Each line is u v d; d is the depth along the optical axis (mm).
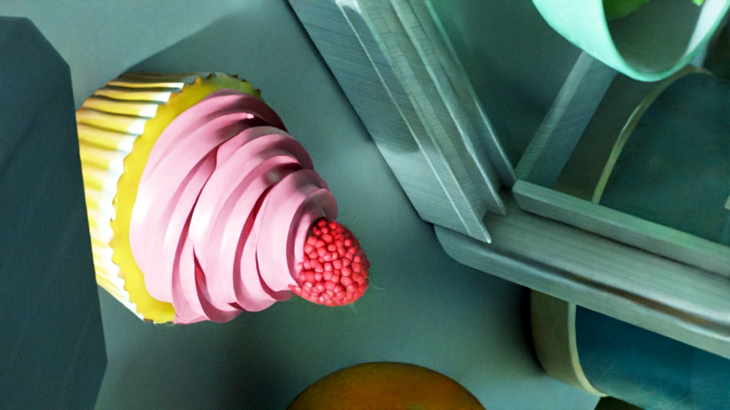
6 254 61
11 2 380
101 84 413
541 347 651
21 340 63
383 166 532
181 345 472
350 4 445
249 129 398
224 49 449
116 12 410
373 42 458
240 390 502
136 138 387
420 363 590
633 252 524
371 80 481
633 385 635
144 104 394
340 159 511
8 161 60
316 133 496
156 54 427
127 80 411
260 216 387
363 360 557
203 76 404
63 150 68
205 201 385
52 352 68
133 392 459
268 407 518
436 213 546
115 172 387
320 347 533
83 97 409
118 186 385
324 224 391
